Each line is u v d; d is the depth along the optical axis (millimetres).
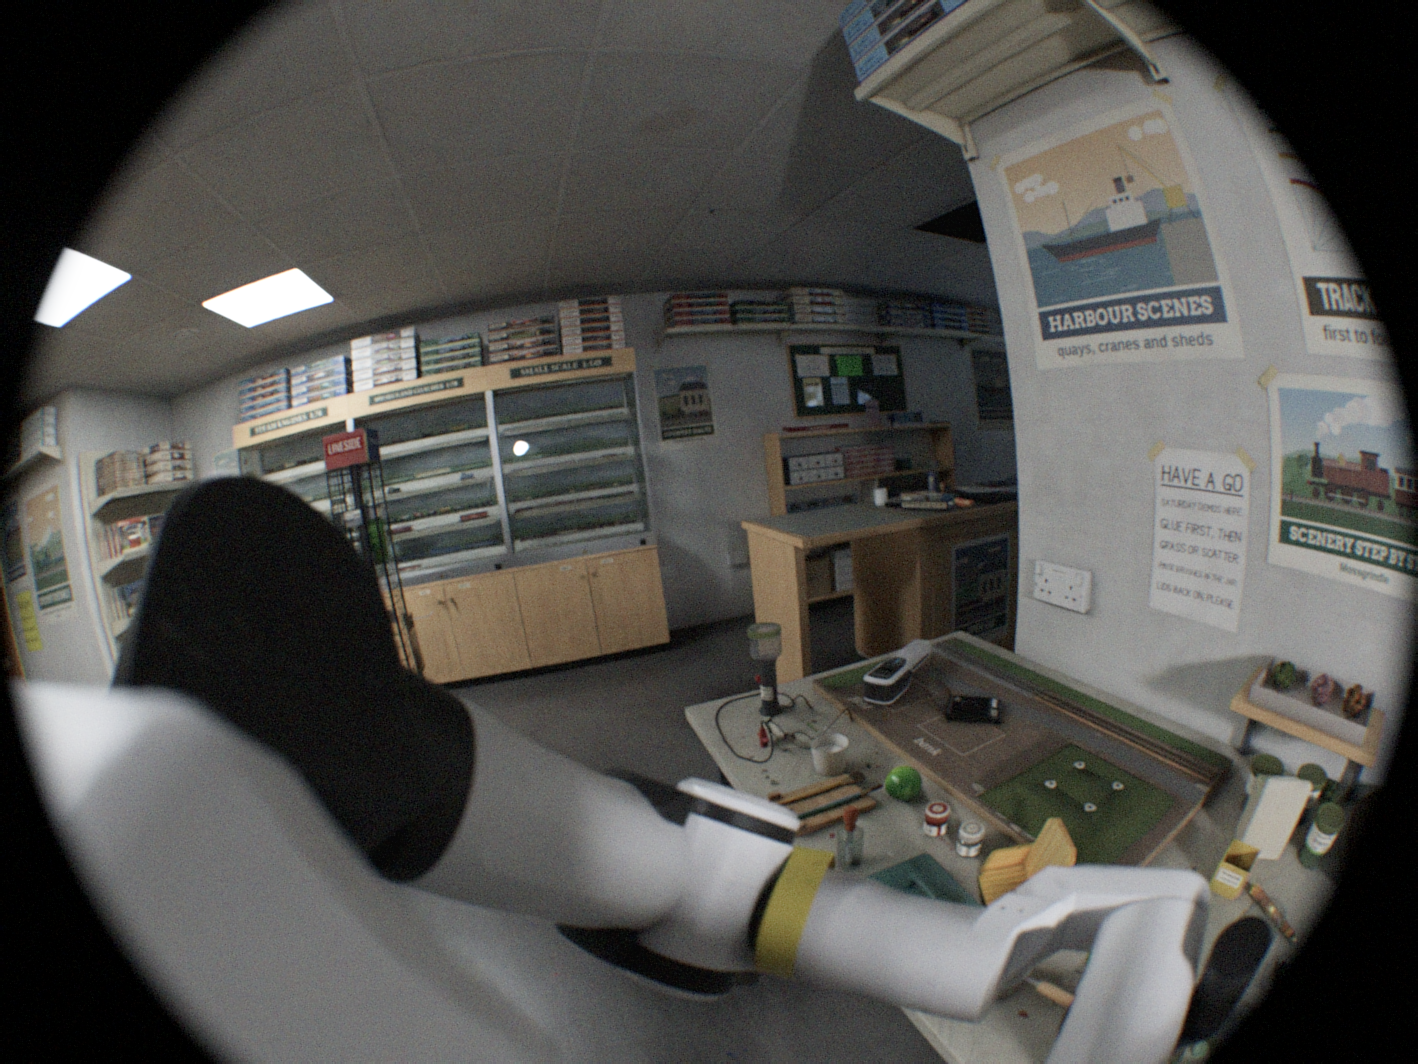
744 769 927
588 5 757
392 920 54
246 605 111
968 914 214
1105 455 876
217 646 94
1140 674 846
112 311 1094
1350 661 376
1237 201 415
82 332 1029
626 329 3681
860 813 760
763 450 4129
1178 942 130
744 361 3973
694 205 2173
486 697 3206
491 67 923
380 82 817
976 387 4656
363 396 2846
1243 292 484
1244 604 604
